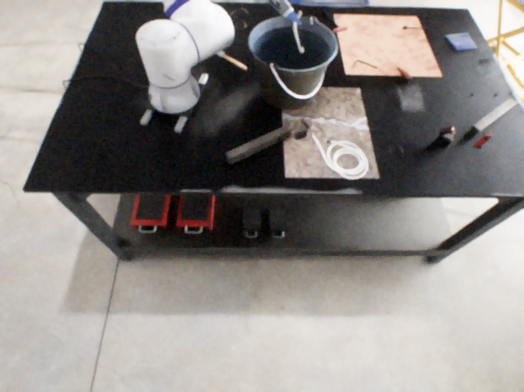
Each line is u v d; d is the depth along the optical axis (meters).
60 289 1.834
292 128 1.290
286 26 1.298
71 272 1.885
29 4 3.245
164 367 1.647
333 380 1.628
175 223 1.815
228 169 1.189
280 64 1.420
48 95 2.603
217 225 1.813
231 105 1.350
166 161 1.203
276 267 1.921
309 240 1.776
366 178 1.178
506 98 1.398
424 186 1.165
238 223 1.821
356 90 1.404
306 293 1.847
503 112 1.304
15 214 2.067
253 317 1.777
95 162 1.197
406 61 1.507
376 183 1.168
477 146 1.081
